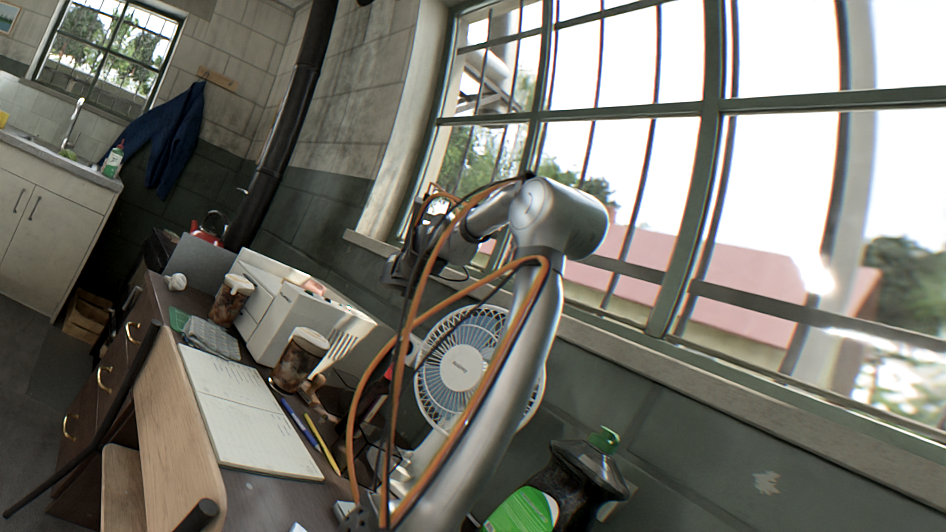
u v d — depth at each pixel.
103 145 2.277
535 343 0.102
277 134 1.230
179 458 0.313
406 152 0.834
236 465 0.302
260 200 1.220
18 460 0.844
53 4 2.352
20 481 0.766
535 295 0.110
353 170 1.000
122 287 1.549
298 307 0.589
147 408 0.476
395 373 0.166
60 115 2.335
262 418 0.407
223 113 2.122
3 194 1.808
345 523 0.139
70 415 0.902
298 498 0.250
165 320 0.704
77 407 0.965
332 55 1.391
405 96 0.835
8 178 1.803
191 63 2.164
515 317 0.116
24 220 1.785
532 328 0.109
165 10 2.310
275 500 0.249
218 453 0.319
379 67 1.001
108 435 0.651
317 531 0.197
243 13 2.088
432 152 0.767
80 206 1.728
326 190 1.124
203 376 0.501
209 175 2.139
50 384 1.268
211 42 2.136
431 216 0.740
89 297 2.015
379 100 0.959
